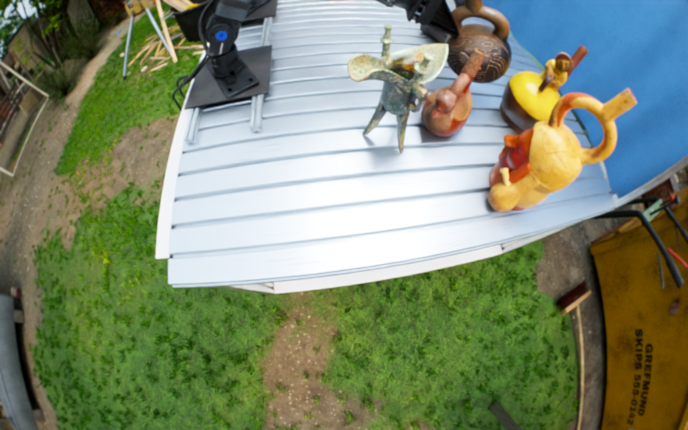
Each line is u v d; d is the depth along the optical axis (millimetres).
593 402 771
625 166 383
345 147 424
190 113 423
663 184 1110
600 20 301
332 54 530
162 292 1019
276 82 485
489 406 882
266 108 454
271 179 395
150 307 1003
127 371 838
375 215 380
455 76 527
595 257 1108
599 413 710
